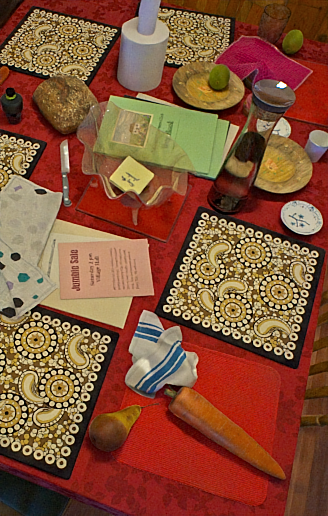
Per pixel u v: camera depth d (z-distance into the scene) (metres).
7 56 1.287
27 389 0.868
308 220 1.056
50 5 1.409
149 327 0.924
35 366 0.888
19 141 1.144
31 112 1.195
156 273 0.993
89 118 1.148
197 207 1.075
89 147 1.147
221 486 0.803
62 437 0.830
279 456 0.831
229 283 0.982
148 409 0.858
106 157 1.128
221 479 0.808
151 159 1.109
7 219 1.036
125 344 0.918
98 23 1.366
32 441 0.826
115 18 1.387
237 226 1.048
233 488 0.803
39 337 0.915
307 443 1.588
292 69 1.295
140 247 1.012
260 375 0.895
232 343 0.921
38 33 1.337
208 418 0.799
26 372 0.882
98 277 0.978
